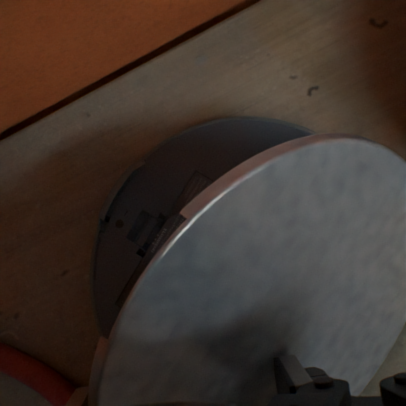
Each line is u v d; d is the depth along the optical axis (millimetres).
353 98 266
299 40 274
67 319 287
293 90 273
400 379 148
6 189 303
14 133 306
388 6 266
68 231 292
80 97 329
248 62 279
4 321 295
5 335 294
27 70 282
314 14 274
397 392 143
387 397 146
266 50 278
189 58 286
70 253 290
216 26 285
